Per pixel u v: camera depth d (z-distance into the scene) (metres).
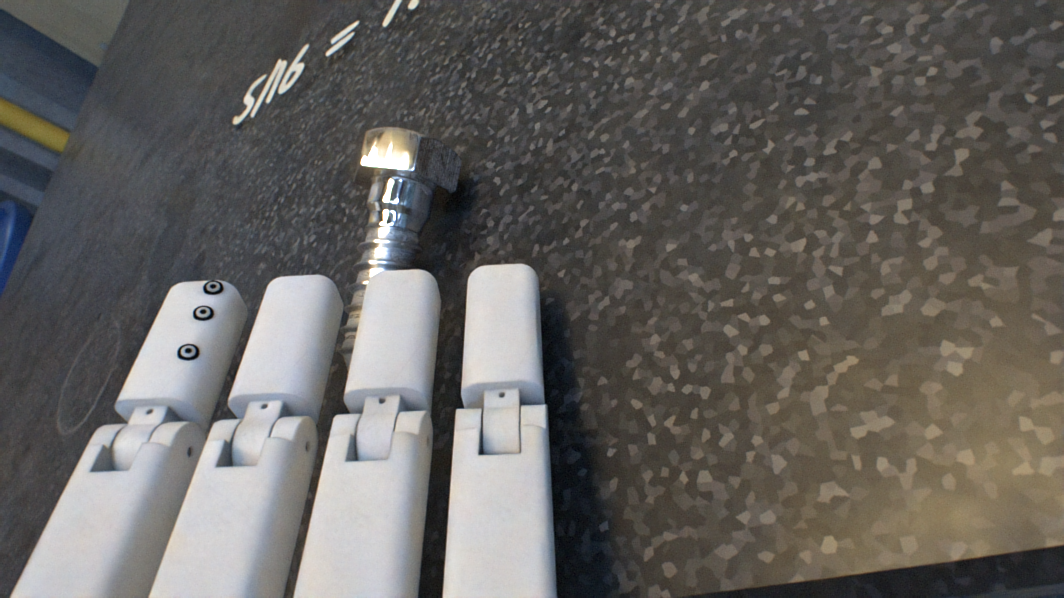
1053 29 0.092
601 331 0.120
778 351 0.098
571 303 0.126
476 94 0.176
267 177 0.238
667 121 0.130
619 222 0.127
